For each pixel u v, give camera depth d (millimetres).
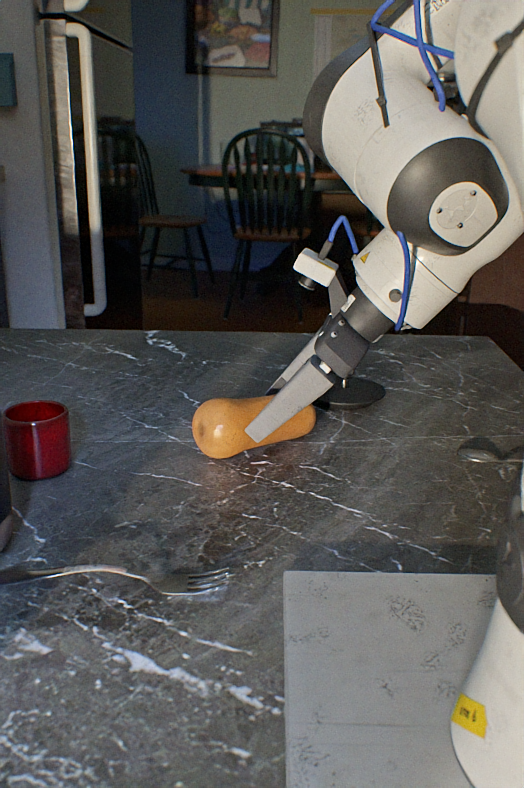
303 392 637
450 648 439
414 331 2176
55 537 571
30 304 1856
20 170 1743
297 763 358
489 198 538
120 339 1094
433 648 439
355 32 4802
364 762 359
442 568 537
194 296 4532
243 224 3893
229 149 3695
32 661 438
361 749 367
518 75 284
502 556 334
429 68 523
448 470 691
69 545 560
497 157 543
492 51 299
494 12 295
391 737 374
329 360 627
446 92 537
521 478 339
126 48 2354
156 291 4654
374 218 5215
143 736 385
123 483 658
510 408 845
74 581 516
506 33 283
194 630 468
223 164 3747
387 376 948
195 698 412
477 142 518
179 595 503
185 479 667
